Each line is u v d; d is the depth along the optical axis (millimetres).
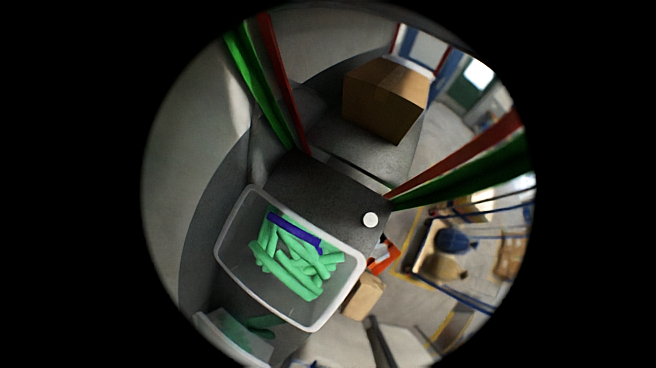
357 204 418
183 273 162
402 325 1055
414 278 1269
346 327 852
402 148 484
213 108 146
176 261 141
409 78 328
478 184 115
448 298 1123
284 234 349
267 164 419
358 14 178
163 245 102
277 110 276
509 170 61
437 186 210
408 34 562
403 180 445
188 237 189
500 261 1048
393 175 449
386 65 353
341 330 784
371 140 488
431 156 1754
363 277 1066
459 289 1146
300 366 478
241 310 288
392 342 704
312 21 140
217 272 343
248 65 135
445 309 1062
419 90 304
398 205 397
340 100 557
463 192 143
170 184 117
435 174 246
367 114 419
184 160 137
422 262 1146
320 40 222
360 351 540
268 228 357
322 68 335
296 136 486
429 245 1119
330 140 484
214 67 87
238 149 269
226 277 325
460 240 876
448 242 975
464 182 148
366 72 317
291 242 338
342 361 401
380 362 461
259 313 295
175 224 144
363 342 673
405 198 343
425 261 1148
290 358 288
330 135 490
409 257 1350
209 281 294
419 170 1673
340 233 393
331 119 516
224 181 271
